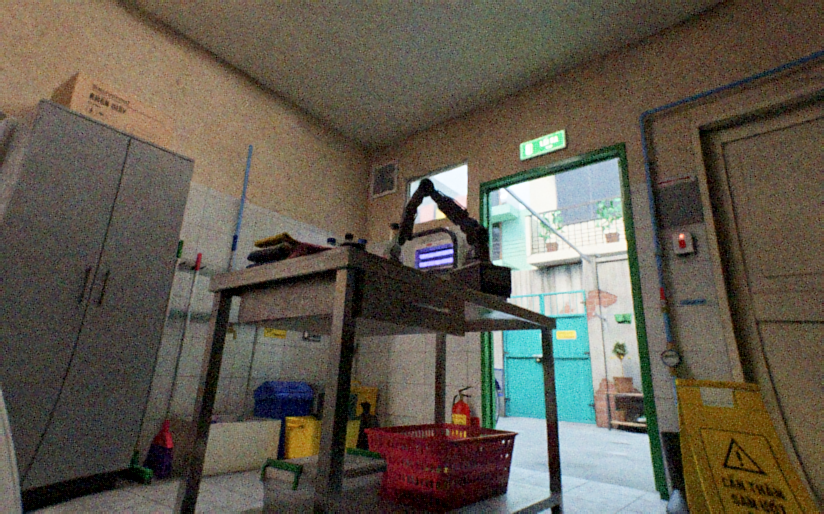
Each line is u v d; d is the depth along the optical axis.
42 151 2.063
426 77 3.473
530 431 5.349
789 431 2.194
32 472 1.907
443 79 3.487
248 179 3.391
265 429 2.628
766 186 2.459
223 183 3.223
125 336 2.188
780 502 1.669
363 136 4.342
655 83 2.885
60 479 1.959
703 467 1.743
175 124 3.016
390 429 1.602
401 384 3.581
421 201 1.787
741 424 1.786
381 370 3.757
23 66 2.471
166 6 2.949
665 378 2.436
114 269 2.195
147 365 2.244
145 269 2.303
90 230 2.144
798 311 2.254
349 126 4.184
